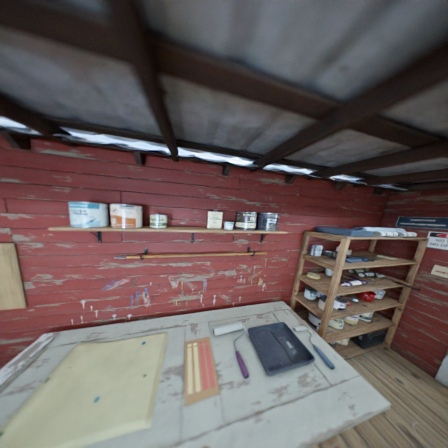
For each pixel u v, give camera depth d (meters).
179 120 0.579
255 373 0.718
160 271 1.050
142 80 0.300
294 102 0.413
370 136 0.603
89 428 0.509
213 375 0.691
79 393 0.605
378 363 1.297
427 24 0.237
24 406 0.541
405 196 1.410
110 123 0.638
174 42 0.286
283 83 0.358
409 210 1.380
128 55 0.249
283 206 1.215
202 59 0.308
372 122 0.478
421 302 1.283
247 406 0.592
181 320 1.040
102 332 0.906
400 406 1.000
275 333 0.969
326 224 1.383
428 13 0.224
